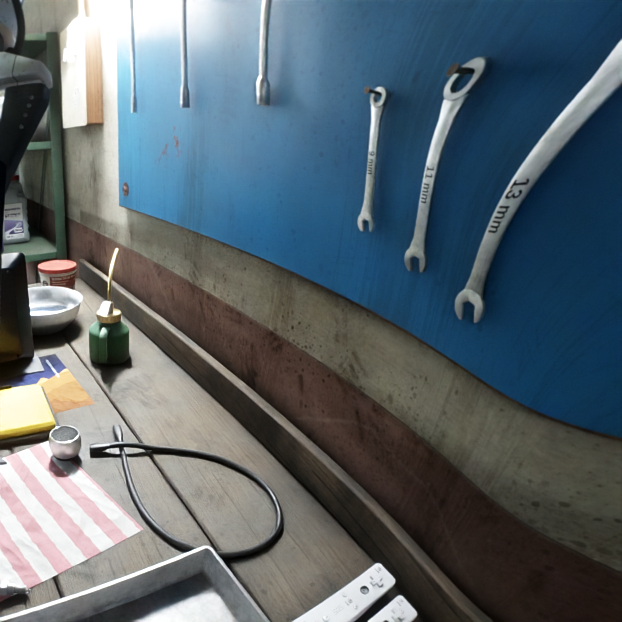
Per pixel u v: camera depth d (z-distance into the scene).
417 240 0.315
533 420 0.266
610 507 0.241
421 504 0.404
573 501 0.253
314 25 0.344
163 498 0.569
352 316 0.463
